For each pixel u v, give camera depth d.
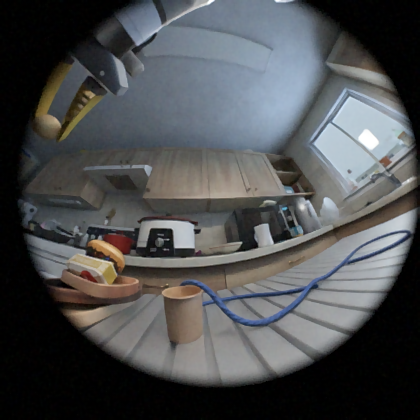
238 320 0.086
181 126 1.309
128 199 1.080
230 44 0.602
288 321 0.077
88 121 0.891
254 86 0.983
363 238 0.232
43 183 0.578
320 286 0.125
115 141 1.249
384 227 0.189
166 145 1.506
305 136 1.349
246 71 0.850
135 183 1.003
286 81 0.912
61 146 0.960
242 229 0.685
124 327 0.074
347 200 0.803
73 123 0.082
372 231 0.237
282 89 0.995
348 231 0.476
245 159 1.369
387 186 0.428
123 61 0.089
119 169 0.820
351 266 0.129
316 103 1.057
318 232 0.536
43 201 0.618
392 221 0.181
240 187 1.073
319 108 1.034
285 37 0.541
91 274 0.101
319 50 0.566
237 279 0.386
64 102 0.584
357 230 0.419
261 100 1.120
